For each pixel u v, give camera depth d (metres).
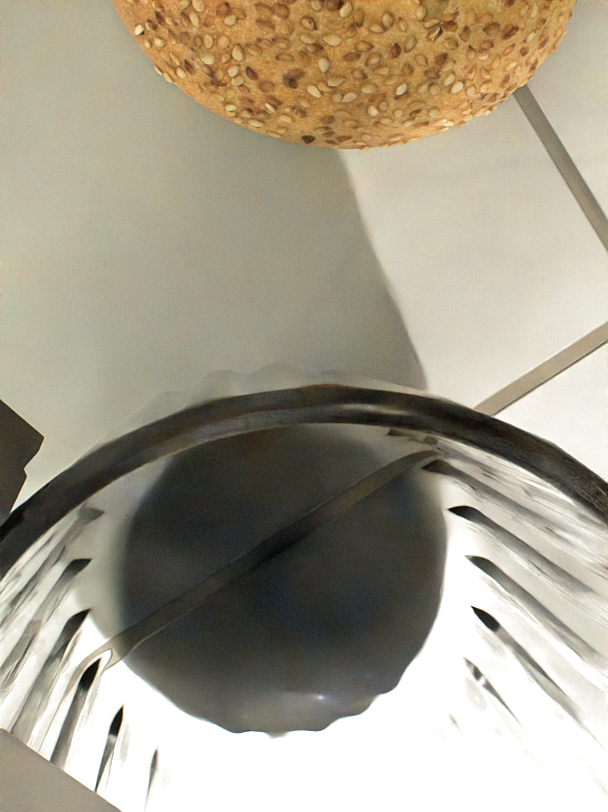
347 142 0.174
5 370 0.180
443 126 0.176
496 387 0.193
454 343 0.192
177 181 0.184
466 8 0.159
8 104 0.179
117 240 0.182
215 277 0.185
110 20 0.181
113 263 0.183
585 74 0.194
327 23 0.155
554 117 0.193
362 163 0.188
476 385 0.193
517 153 0.192
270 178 0.186
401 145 0.189
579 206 0.195
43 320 0.181
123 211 0.182
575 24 0.193
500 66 0.168
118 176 0.182
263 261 0.186
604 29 0.194
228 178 0.185
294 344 0.188
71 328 0.182
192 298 0.185
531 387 0.194
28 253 0.180
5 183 0.179
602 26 0.194
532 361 0.194
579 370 0.196
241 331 0.186
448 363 0.192
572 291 0.195
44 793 0.051
